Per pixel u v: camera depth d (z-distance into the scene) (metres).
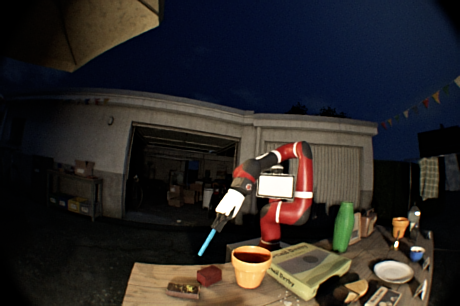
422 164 1.072
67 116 2.033
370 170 2.764
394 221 0.622
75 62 0.825
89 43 0.690
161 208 3.980
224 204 0.590
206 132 3.375
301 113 12.074
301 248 0.622
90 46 0.721
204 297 0.341
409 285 0.163
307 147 0.845
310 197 0.790
